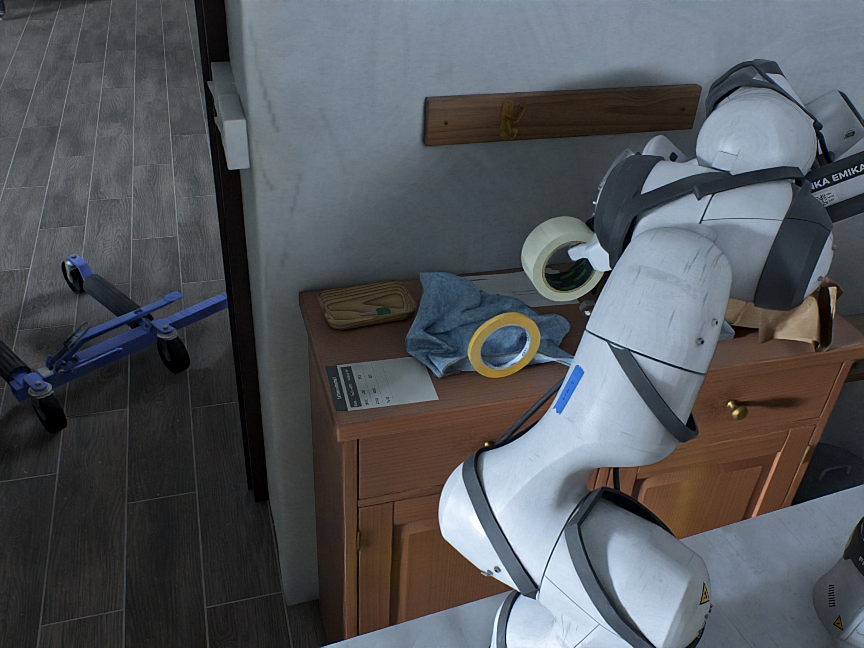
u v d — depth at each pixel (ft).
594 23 4.143
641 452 2.213
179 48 16.965
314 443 5.032
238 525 6.665
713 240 2.315
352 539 4.157
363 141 4.144
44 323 8.804
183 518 6.695
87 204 11.095
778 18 4.439
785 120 2.478
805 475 6.252
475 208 4.554
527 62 4.163
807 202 2.354
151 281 9.601
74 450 7.265
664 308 2.161
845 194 2.776
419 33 3.907
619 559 2.203
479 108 4.155
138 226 10.668
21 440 7.331
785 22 4.462
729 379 4.204
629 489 4.589
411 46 3.932
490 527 2.338
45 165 12.026
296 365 4.833
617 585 2.179
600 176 4.701
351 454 3.816
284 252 4.378
